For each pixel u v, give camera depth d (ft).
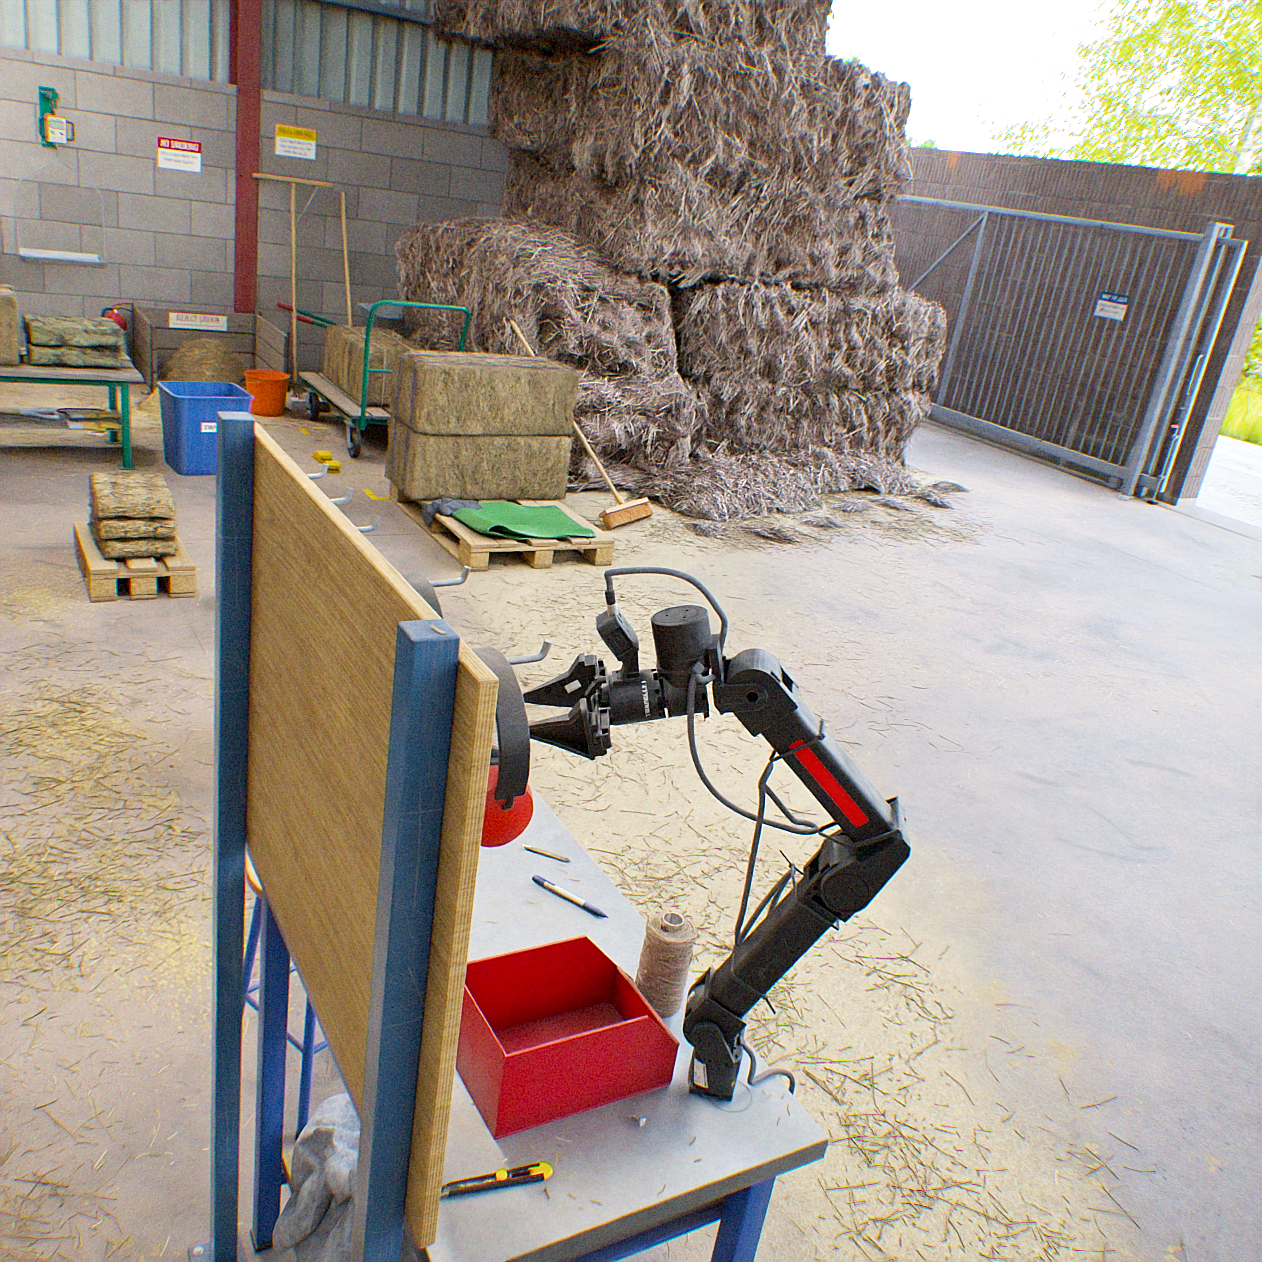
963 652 18.022
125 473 16.052
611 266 23.233
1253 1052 9.841
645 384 23.739
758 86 23.197
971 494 28.760
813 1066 8.889
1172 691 17.761
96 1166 7.142
